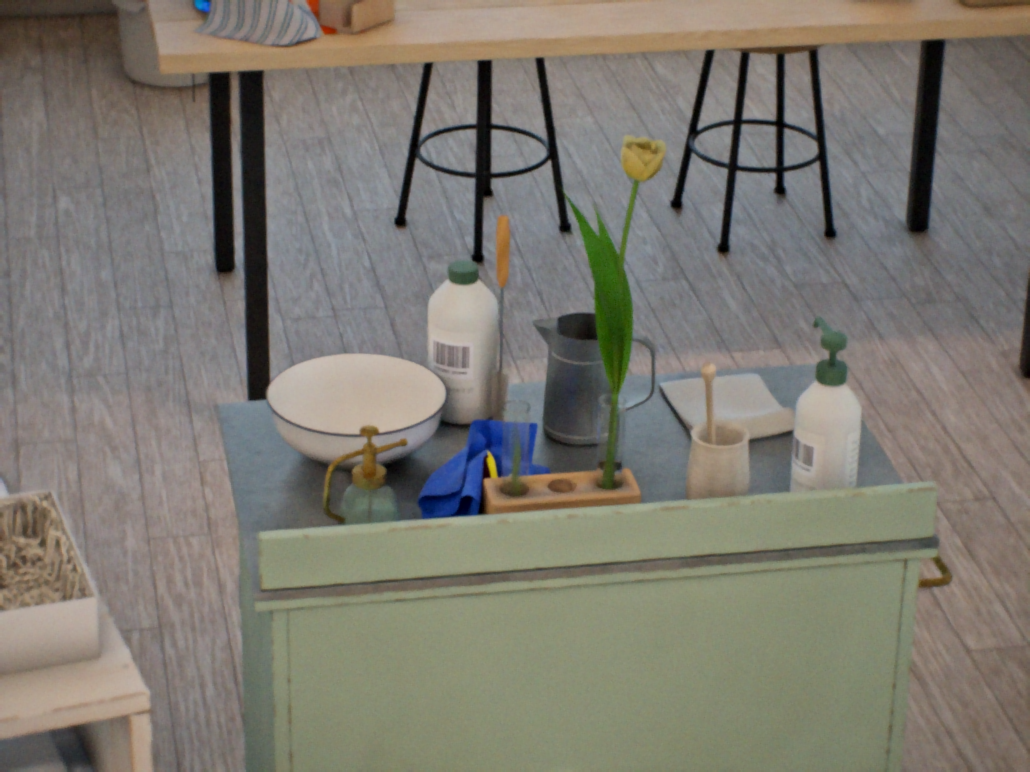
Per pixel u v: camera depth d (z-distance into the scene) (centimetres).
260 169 480.1
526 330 543.2
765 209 600.4
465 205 598.9
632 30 478.3
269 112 646.3
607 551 305.9
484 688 311.1
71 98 651.8
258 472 324.0
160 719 418.2
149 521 472.3
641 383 347.0
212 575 456.6
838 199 606.3
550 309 552.2
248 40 469.2
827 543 310.9
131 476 486.5
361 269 567.6
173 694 424.5
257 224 484.4
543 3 490.4
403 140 632.2
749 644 315.3
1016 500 485.4
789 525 308.9
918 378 527.8
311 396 334.4
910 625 318.2
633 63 681.3
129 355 529.6
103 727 270.5
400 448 320.1
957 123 649.2
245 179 480.4
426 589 303.5
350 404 335.6
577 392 329.1
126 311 547.2
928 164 584.2
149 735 259.1
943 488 488.7
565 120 645.6
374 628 305.0
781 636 315.6
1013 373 530.6
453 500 314.4
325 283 561.1
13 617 256.9
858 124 647.2
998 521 478.5
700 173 618.1
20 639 258.2
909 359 535.2
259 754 332.8
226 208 558.7
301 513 315.5
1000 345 541.6
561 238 584.0
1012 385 526.0
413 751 312.9
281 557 298.5
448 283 331.0
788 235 587.9
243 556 338.5
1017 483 491.0
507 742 314.8
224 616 445.2
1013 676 434.0
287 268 567.3
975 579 460.6
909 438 505.6
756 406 340.2
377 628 305.1
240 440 331.1
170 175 610.6
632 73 674.9
